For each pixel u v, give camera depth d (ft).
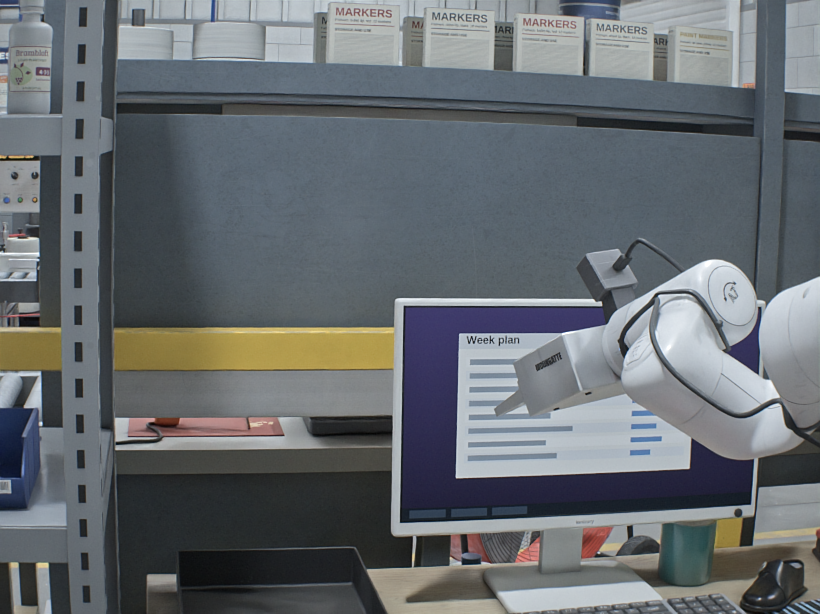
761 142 6.478
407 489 5.251
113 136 5.212
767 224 6.525
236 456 6.267
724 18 27.624
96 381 4.013
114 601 5.628
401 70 6.143
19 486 4.177
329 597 5.434
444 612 5.319
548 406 3.661
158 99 5.942
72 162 3.895
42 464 4.824
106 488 4.682
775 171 6.491
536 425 5.344
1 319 17.275
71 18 3.825
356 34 6.121
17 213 27.398
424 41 6.239
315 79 6.065
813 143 6.572
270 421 6.862
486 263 6.263
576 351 3.554
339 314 6.152
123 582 6.432
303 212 6.043
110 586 5.614
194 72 5.943
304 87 6.061
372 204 6.104
